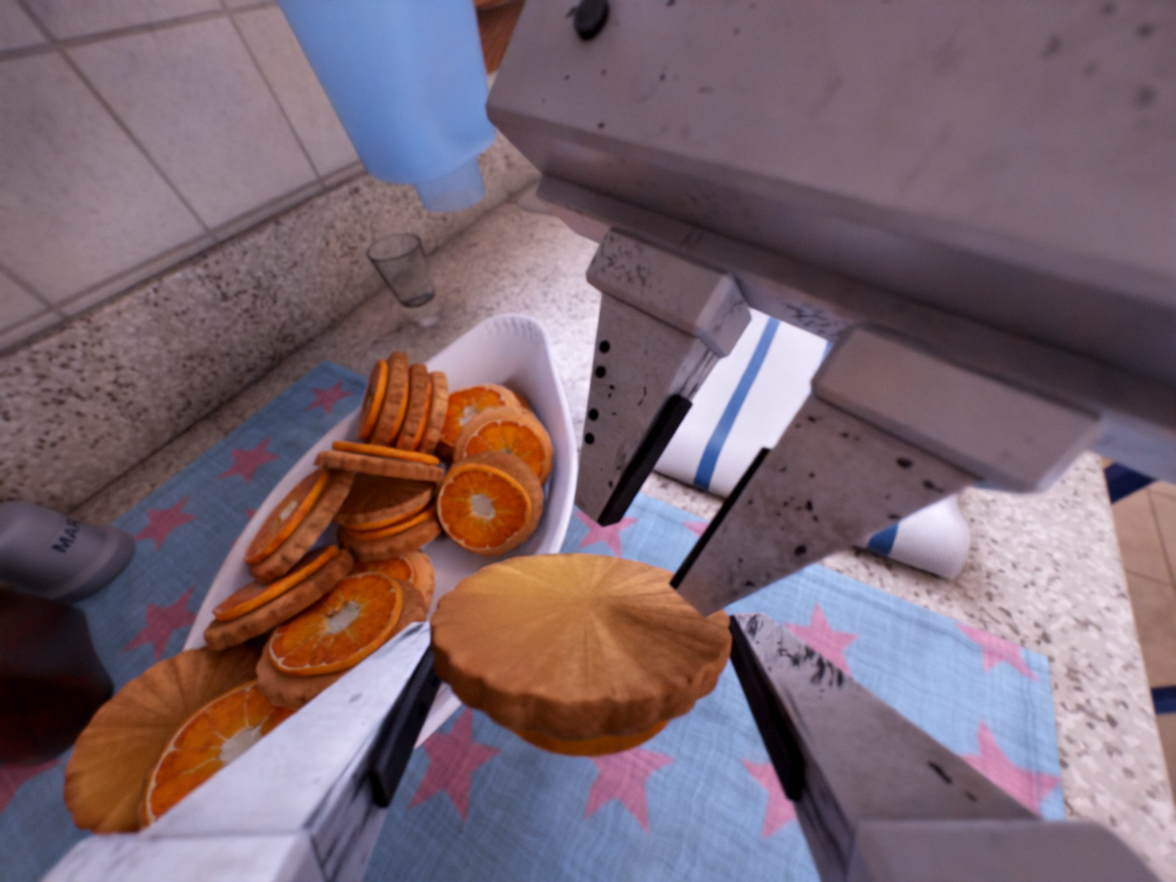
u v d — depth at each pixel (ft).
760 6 0.171
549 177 0.301
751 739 0.604
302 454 1.034
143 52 0.881
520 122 0.242
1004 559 0.730
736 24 0.176
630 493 0.286
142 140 0.919
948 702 0.611
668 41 0.192
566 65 0.222
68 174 0.850
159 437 1.084
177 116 0.953
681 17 0.189
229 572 0.686
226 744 0.489
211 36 0.958
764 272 0.221
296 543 0.601
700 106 0.182
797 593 0.723
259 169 1.113
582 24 0.211
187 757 0.471
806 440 0.210
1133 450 0.171
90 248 0.906
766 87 0.168
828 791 0.180
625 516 0.844
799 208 0.165
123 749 0.486
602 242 0.267
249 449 1.062
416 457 0.678
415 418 0.770
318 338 1.348
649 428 0.263
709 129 0.179
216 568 0.858
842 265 0.191
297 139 1.164
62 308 0.900
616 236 0.262
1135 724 0.580
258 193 1.128
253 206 1.128
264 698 0.526
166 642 0.773
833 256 0.187
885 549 0.729
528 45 0.238
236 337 1.158
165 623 0.795
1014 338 0.169
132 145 0.909
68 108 0.824
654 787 0.581
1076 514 0.768
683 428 0.918
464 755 0.624
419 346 1.272
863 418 0.193
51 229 0.854
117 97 0.871
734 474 0.832
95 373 0.946
